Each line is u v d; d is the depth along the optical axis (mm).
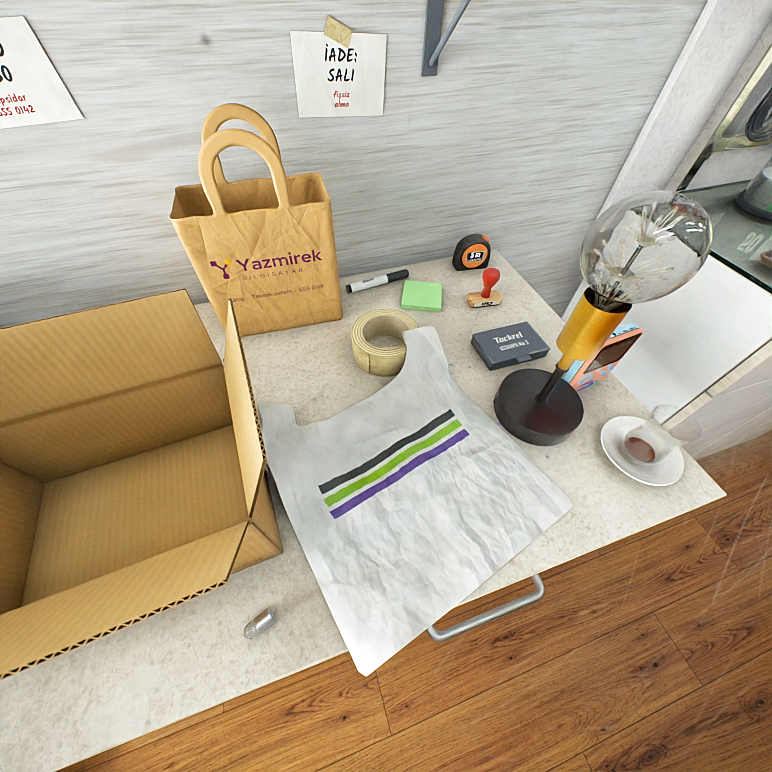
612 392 546
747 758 925
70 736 307
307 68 468
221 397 450
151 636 352
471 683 1012
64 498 432
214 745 929
